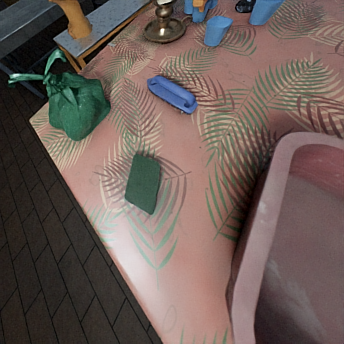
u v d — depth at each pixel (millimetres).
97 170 370
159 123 402
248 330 136
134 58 600
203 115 384
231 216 261
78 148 420
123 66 588
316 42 427
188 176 313
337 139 200
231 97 394
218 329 201
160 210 292
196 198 288
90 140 426
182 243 257
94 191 343
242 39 509
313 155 219
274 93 371
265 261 156
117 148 391
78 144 428
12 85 303
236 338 135
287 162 199
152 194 288
